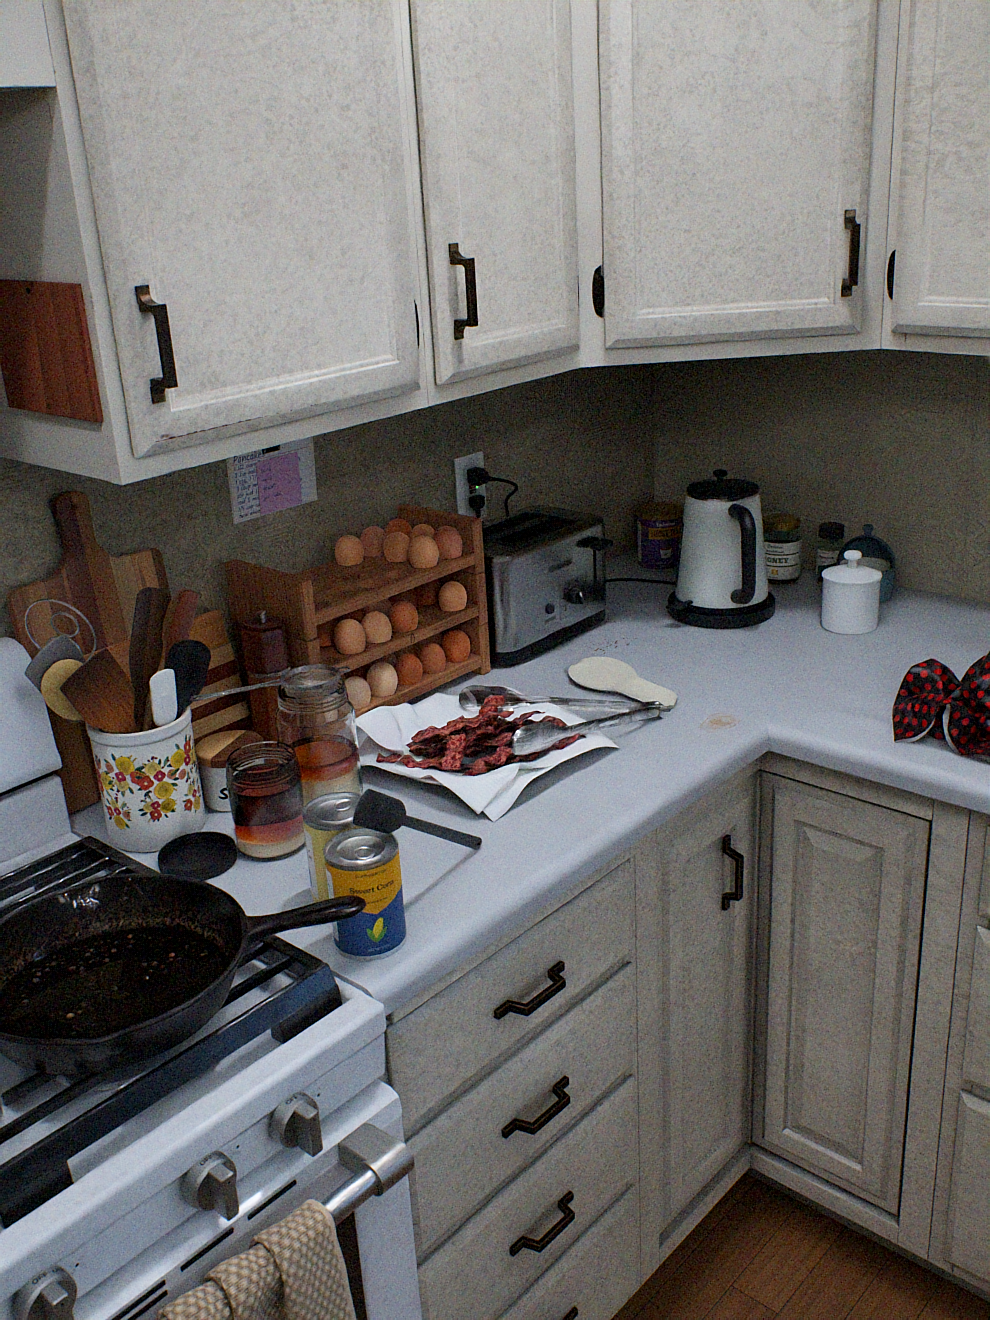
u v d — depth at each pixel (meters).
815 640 2.068
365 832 1.345
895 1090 1.883
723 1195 2.066
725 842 1.816
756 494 2.106
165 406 1.315
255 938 1.226
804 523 2.377
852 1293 2.002
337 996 1.268
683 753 1.720
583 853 1.505
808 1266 2.053
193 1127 1.107
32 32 1.155
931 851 1.704
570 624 2.104
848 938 1.846
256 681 1.709
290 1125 1.166
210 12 1.267
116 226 1.235
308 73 1.368
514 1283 1.614
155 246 1.276
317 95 1.383
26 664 1.530
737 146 1.730
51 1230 1.010
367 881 1.286
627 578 2.386
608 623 2.188
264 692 1.709
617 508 2.500
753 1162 2.112
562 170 1.690
